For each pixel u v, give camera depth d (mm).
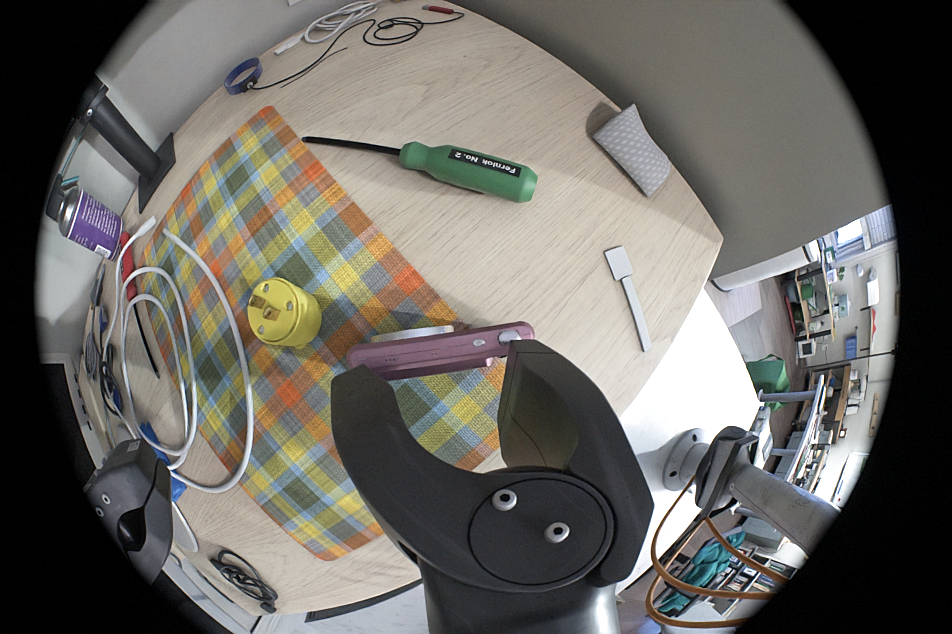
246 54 236
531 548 58
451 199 243
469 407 218
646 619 717
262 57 250
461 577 50
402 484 76
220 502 165
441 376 219
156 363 179
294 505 183
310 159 232
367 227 229
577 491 74
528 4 259
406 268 228
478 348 167
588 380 118
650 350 244
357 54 261
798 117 78
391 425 96
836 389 697
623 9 176
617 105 317
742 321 1148
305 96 244
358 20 275
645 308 250
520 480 78
